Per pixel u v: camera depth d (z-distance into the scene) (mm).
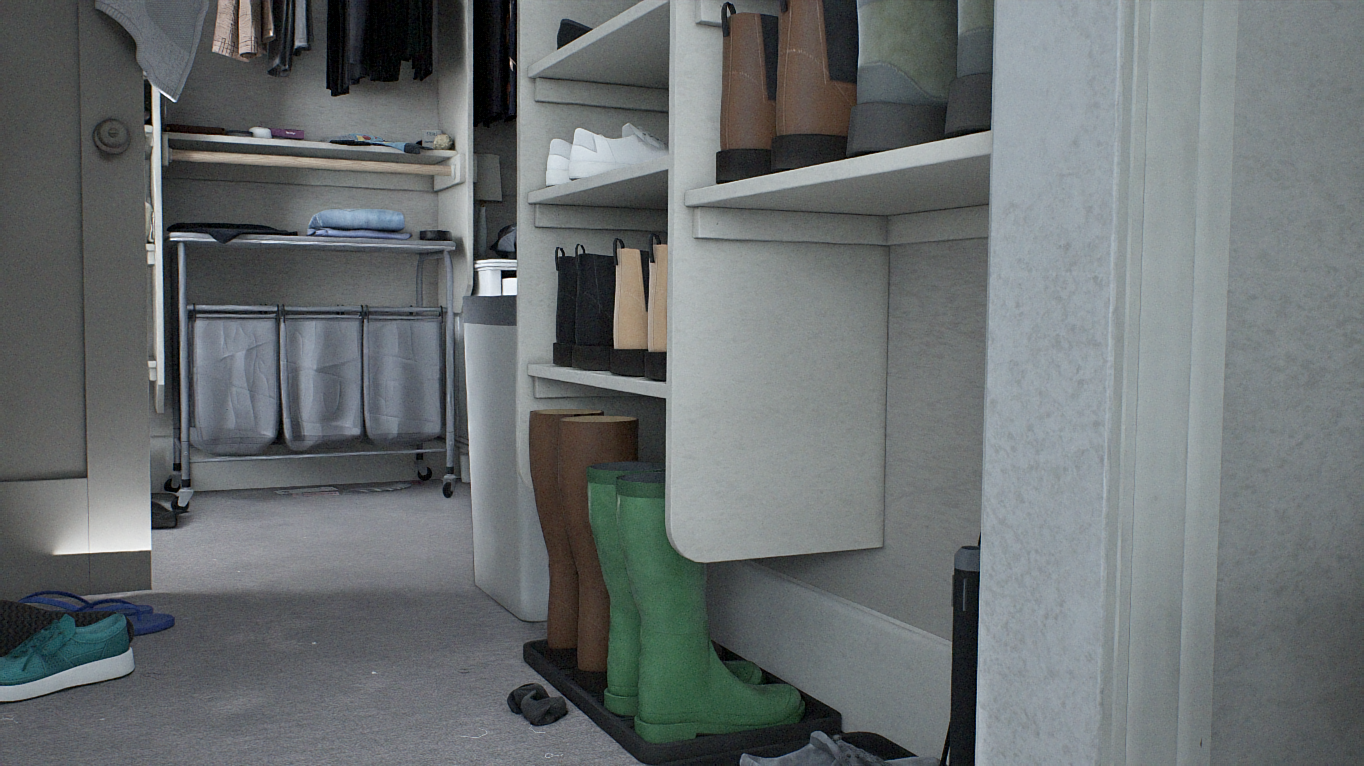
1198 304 790
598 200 1971
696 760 1527
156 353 3514
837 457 1603
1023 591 858
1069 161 810
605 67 1941
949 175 1120
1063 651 823
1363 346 884
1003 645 878
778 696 1713
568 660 1993
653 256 1595
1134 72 764
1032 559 849
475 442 2534
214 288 3883
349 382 3665
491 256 4260
